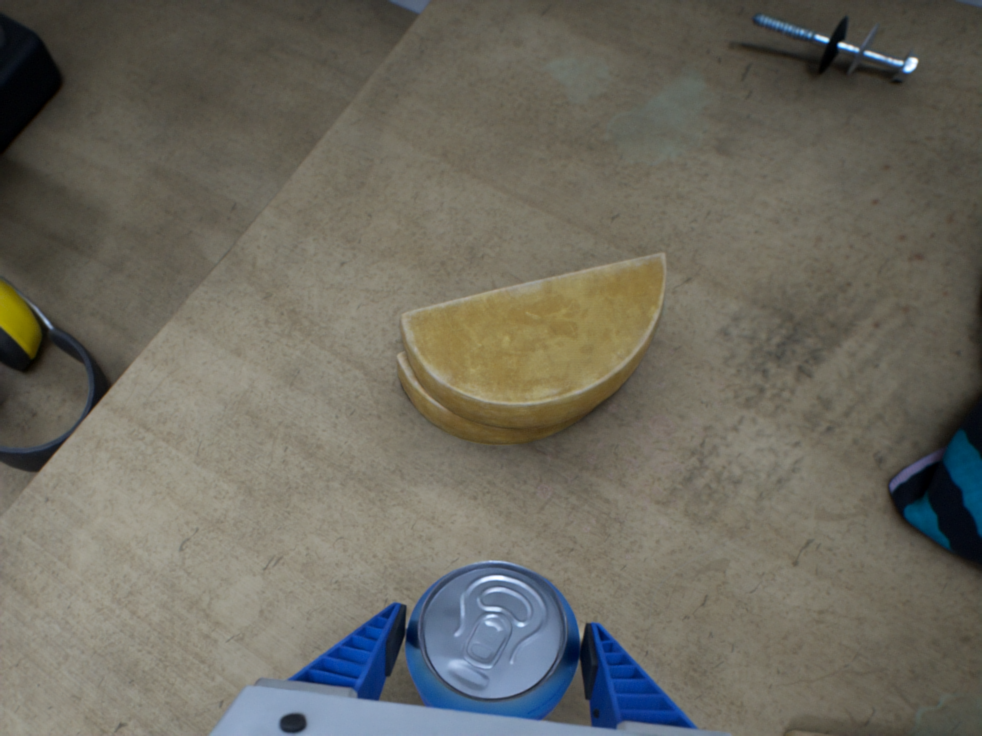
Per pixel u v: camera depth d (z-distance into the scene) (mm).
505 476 378
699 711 333
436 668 235
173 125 616
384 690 357
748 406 369
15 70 607
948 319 366
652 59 435
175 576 390
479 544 370
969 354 360
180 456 410
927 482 344
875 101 405
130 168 610
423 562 372
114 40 650
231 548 390
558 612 236
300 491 393
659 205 409
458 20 465
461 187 432
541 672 229
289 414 407
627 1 449
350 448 396
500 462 381
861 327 372
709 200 405
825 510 350
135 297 574
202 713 368
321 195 446
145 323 566
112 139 621
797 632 336
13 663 391
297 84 608
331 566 379
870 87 408
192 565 391
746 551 350
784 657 334
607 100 432
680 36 436
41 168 624
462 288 413
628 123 426
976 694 319
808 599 340
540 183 424
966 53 404
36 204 614
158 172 605
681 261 397
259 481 399
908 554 339
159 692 374
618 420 378
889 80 407
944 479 327
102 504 409
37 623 395
